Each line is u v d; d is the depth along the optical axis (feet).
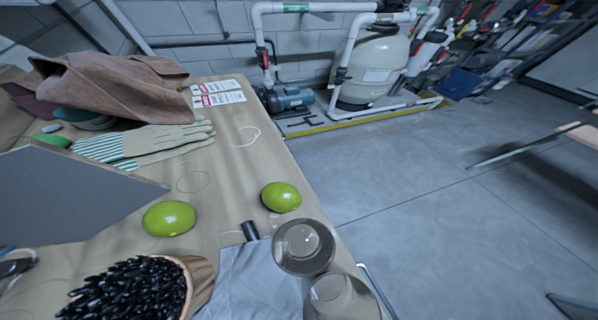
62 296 0.642
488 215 3.737
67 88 0.880
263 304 0.617
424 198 3.948
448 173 4.469
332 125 5.150
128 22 3.113
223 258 0.737
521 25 6.175
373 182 4.181
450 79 6.789
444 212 3.740
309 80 5.903
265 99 4.532
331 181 4.148
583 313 2.478
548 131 5.886
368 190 4.026
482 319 2.607
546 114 6.616
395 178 4.289
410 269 3.001
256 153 1.157
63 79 0.872
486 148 5.175
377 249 3.191
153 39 3.592
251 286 0.640
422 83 6.345
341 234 3.342
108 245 0.759
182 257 0.618
